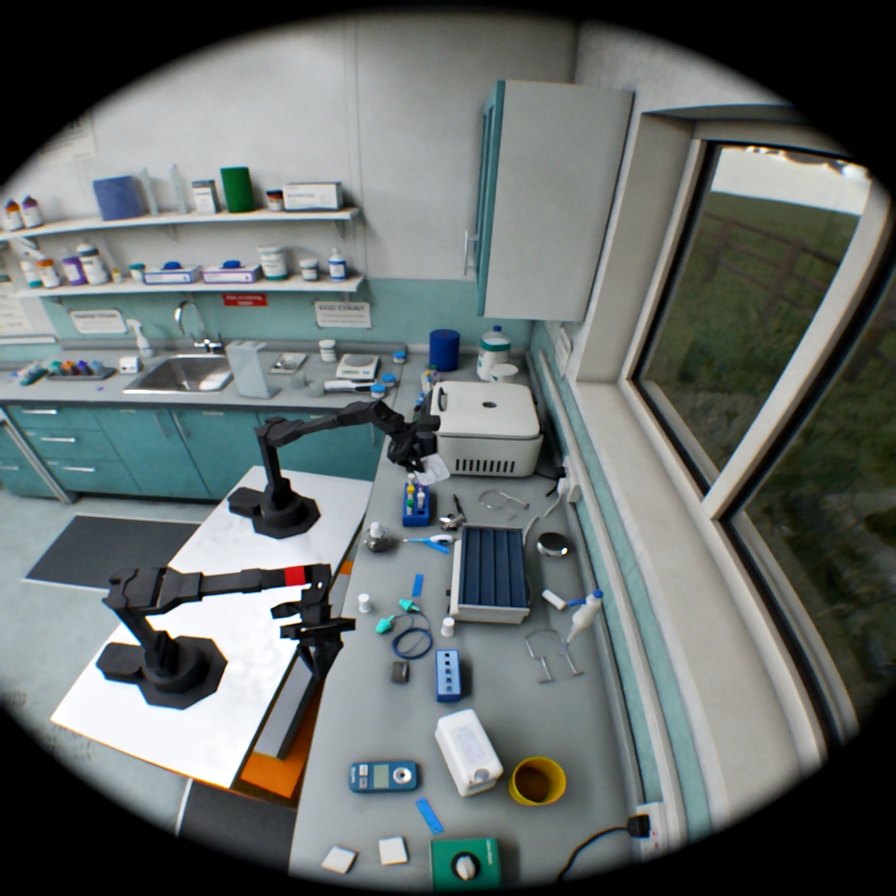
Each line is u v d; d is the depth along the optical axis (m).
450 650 0.976
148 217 1.749
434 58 1.452
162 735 0.883
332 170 1.761
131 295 2.170
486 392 1.599
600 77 1.176
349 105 1.580
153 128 1.613
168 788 1.354
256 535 1.389
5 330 2.305
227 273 1.918
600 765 0.820
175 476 2.315
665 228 1.105
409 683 0.965
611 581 0.990
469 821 0.734
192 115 1.587
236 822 1.283
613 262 1.179
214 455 2.191
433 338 2.093
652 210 1.075
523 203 1.141
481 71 1.482
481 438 1.426
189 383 2.376
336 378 2.105
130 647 1.005
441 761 0.828
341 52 1.434
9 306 2.196
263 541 1.370
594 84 1.240
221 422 2.036
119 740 0.859
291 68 1.473
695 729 0.621
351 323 2.266
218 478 2.312
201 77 1.474
